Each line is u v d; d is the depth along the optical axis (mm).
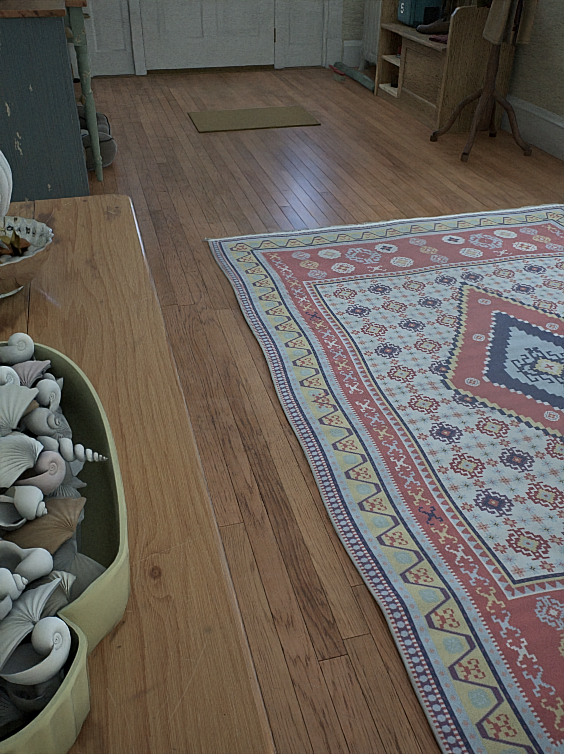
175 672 423
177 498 544
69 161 2741
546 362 2080
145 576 482
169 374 686
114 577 420
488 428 1819
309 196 3251
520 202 3203
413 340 2178
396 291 2449
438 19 4221
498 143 3970
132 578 480
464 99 3800
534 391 1957
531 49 3872
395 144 3944
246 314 2306
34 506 445
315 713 1192
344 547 1492
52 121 2646
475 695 1210
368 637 1314
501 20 3387
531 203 3194
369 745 1148
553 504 1592
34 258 774
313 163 3653
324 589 1404
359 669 1260
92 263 891
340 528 1529
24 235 858
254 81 5258
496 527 1532
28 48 2494
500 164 3659
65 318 775
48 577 406
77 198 1081
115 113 4456
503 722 1171
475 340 2181
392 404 1902
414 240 2815
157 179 3428
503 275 2558
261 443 1778
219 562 492
